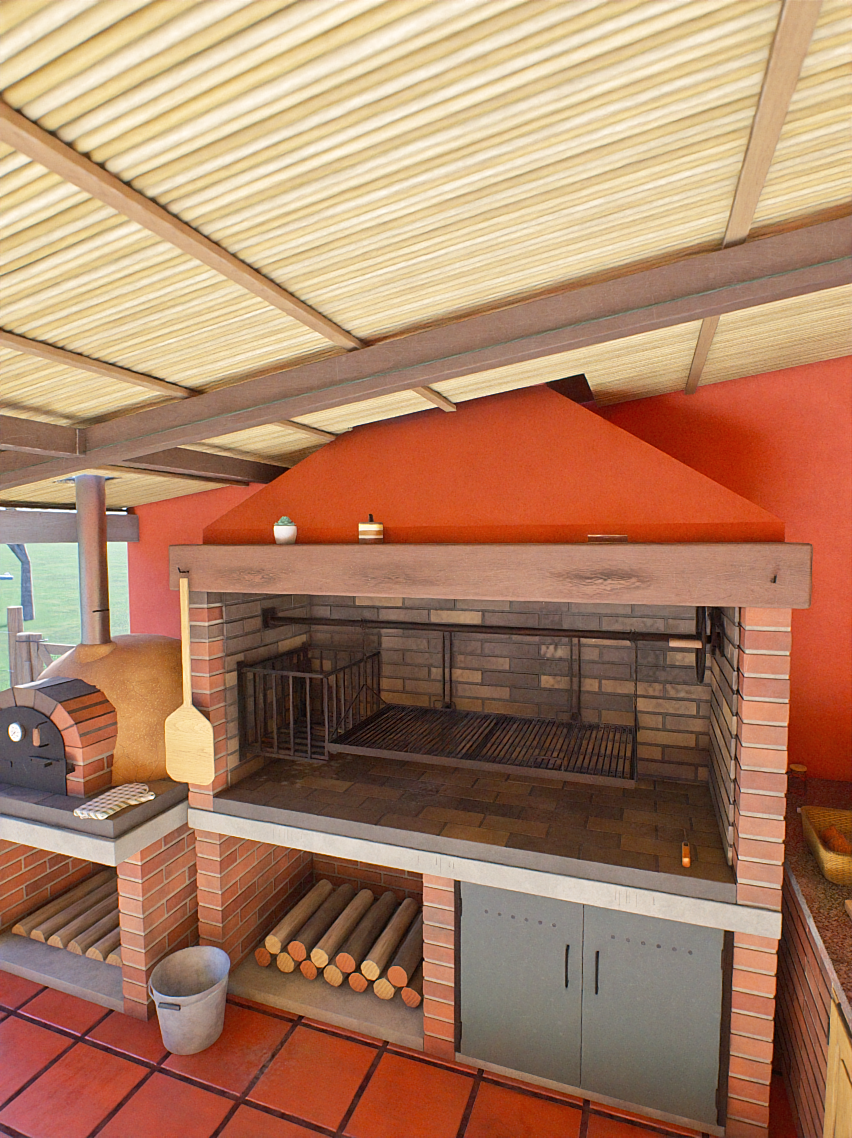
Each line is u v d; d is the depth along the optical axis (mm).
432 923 2195
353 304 1343
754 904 1798
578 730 2689
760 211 1171
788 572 1690
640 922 1916
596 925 1964
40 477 1926
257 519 2484
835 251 1153
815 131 947
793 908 2036
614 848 2035
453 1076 2128
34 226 925
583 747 2701
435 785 2564
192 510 3505
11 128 691
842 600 2433
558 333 1338
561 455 2156
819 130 945
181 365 1560
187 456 2233
